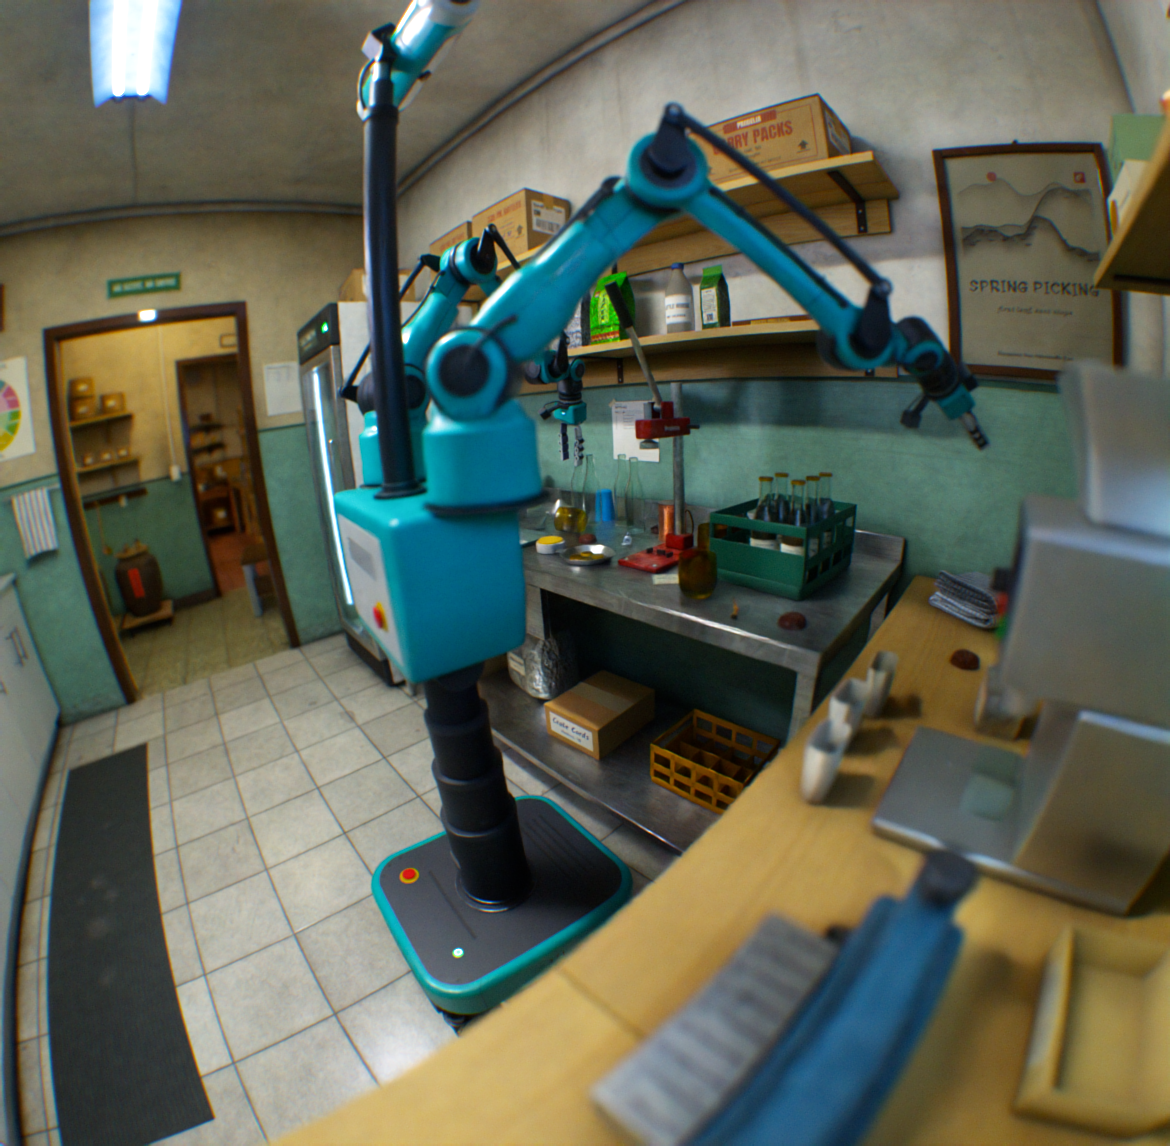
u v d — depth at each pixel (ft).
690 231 4.165
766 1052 0.682
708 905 1.253
